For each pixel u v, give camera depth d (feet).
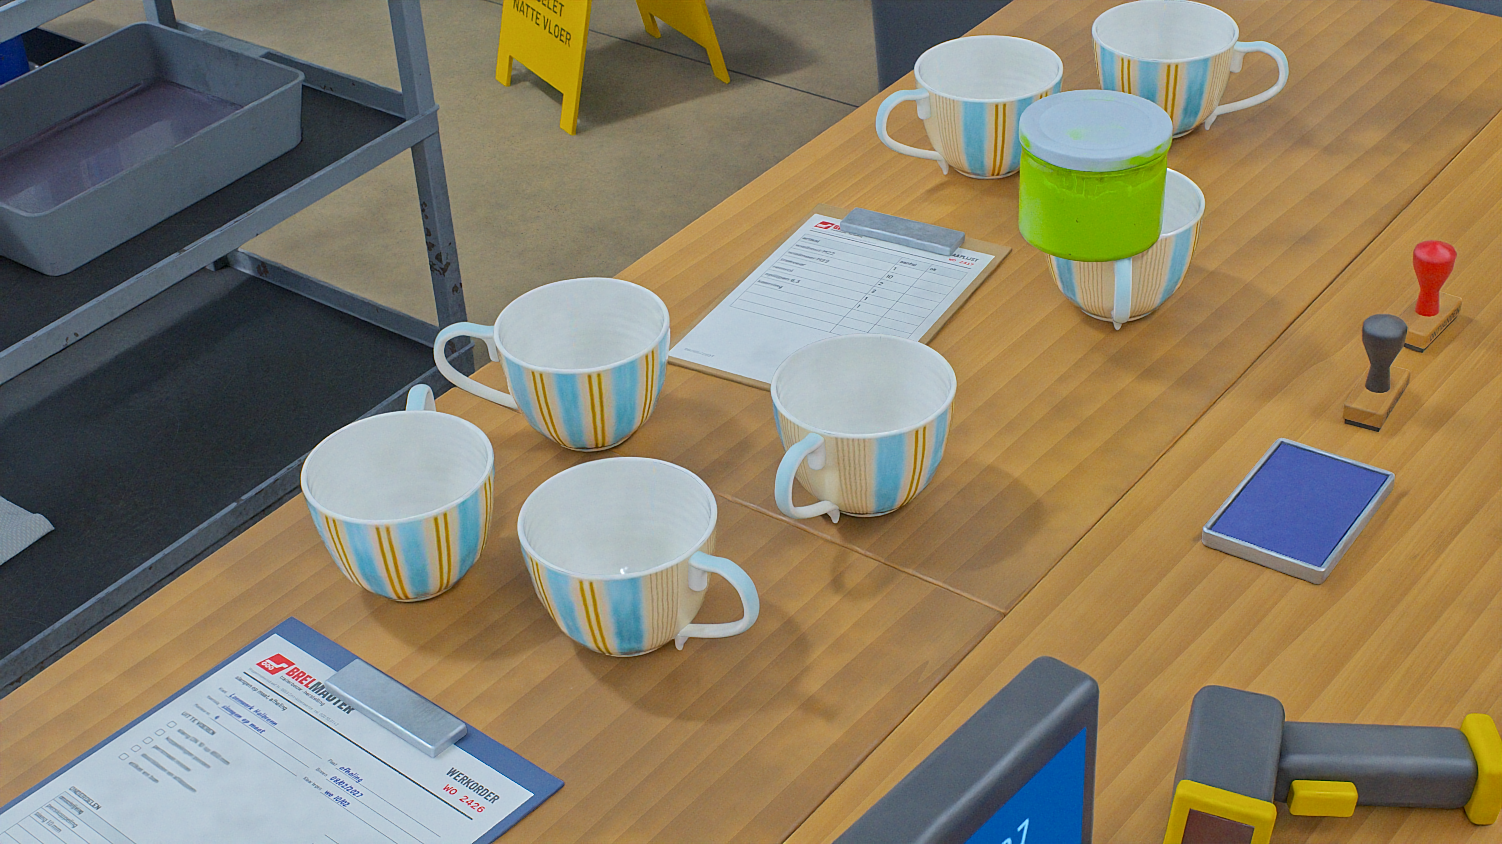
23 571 8.469
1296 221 5.295
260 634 4.237
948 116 5.374
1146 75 5.468
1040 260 5.210
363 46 13.705
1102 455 4.567
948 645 4.109
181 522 8.673
